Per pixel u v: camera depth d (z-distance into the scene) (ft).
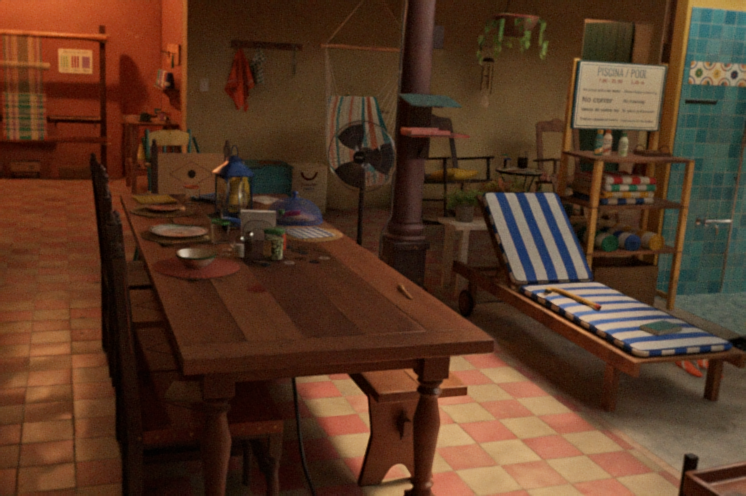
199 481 10.329
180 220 13.160
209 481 8.253
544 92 30.800
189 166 16.614
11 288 17.730
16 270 19.104
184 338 7.891
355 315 8.885
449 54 29.248
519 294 15.783
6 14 30.618
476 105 30.025
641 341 13.002
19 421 11.653
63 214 25.431
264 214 11.985
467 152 30.329
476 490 10.496
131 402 8.120
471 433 12.092
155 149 16.314
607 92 18.473
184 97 27.020
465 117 29.991
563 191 18.749
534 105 30.786
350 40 27.985
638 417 12.984
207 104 26.928
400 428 10.285
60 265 19.735
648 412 13.196
